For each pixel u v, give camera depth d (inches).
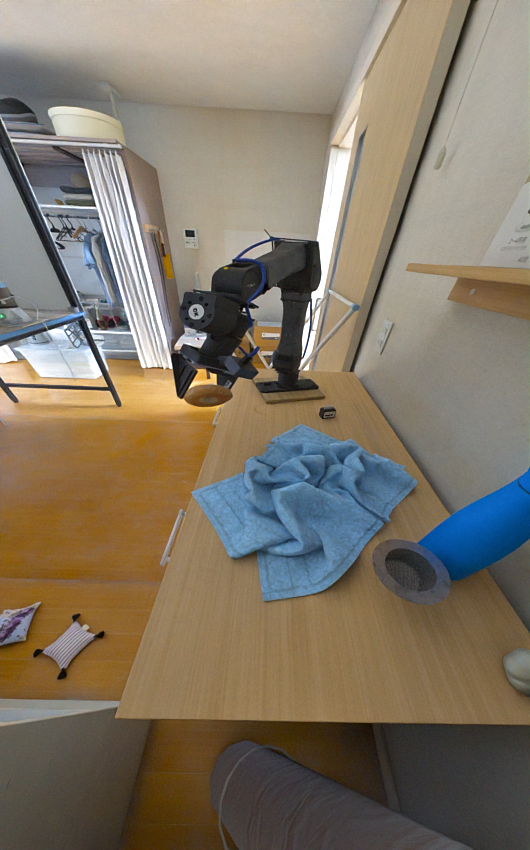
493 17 18.94
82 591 39.28
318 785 15.05
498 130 17.83
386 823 10.88
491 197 18.03
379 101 35.21
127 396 91.68
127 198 74.89
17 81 72.08
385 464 20.16
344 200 50.50
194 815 24.05
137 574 41.66
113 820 21.54
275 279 19.27
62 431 72.84
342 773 26.36
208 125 82.60
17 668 31.87
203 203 95.96
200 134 83.97
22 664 32.19
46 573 41.21
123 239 81.38
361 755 27.37
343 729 28.83
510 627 12.86
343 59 58.30
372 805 12.23
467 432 18.76
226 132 83.59
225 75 65.47
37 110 80.89
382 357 33.60
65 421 77.04
